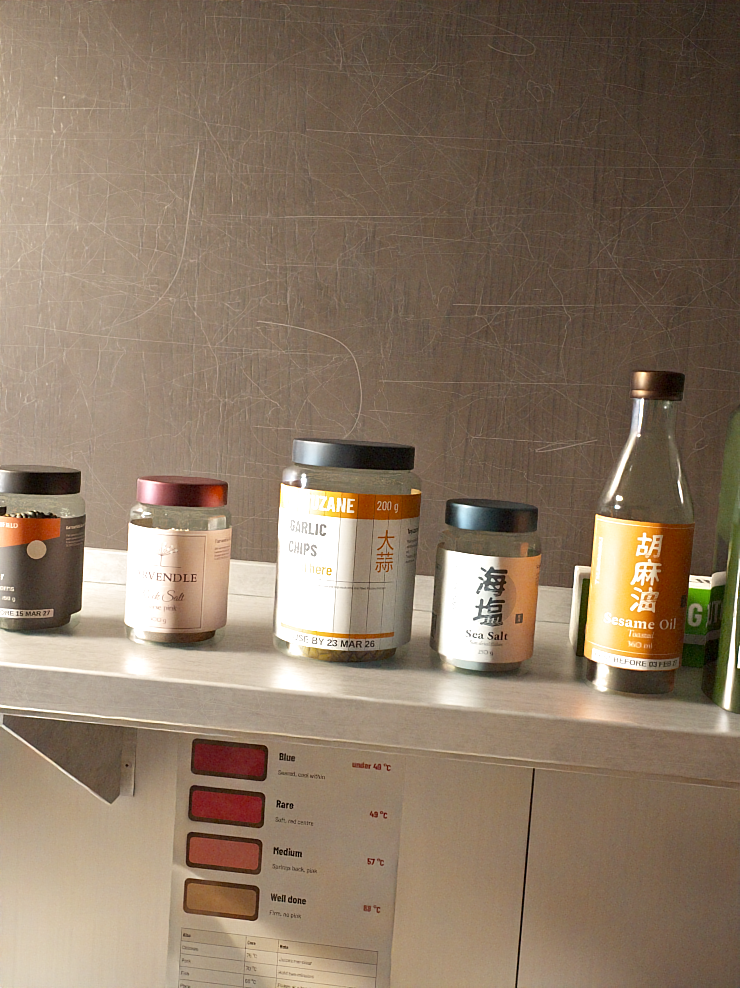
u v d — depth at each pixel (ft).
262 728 1.959
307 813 2.915
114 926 3.011
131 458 2.891
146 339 2.857
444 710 1.917
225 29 2.763
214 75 2.776
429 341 2.773
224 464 2.863
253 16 2.752
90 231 2.849
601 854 2.835
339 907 2.928
